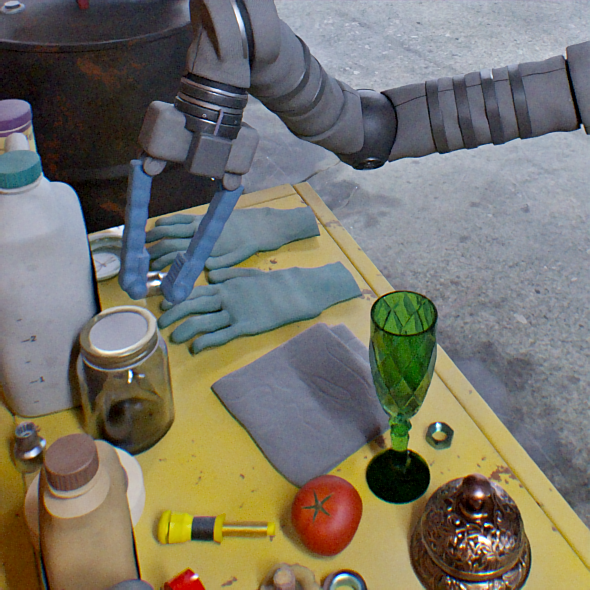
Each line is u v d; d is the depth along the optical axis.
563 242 2.696
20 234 0.777
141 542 0.741
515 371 2.173
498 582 0.695
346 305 1.041
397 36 4.305
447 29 4.408
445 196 2.934
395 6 4.721
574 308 2.402
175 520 0.735
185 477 0.806
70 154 1.609
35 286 0.802
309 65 0.849
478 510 0.707
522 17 4.596
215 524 0.736
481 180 3.035
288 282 1.053
